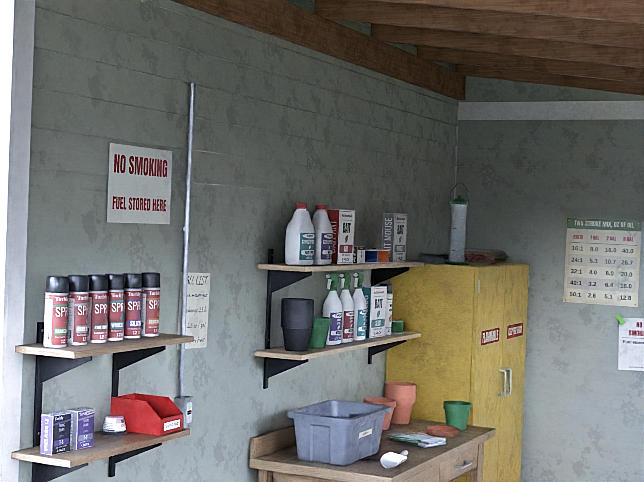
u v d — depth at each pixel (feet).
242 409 14.906
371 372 18.707
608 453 20.727
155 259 12.978
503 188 21.580
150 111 12.789
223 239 14.279
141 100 12.579
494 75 21.355
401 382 18.406
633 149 20.571
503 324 19.787
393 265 17.368
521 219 21.415
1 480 10.714
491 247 21.640
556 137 21.142
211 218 14.048
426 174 20.563
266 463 14.913
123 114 12.324
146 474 12.972
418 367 18.856
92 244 11.894
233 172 14.446
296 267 14.740
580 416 20.928
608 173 20.751
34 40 10.959
